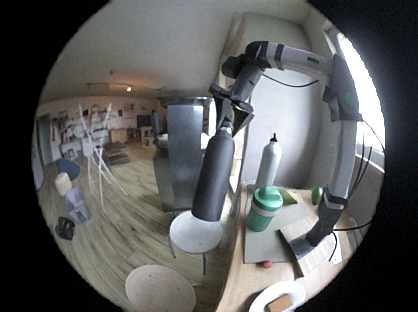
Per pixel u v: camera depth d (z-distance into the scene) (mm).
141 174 1848
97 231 483
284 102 658
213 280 402
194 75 2566
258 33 507
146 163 2365
